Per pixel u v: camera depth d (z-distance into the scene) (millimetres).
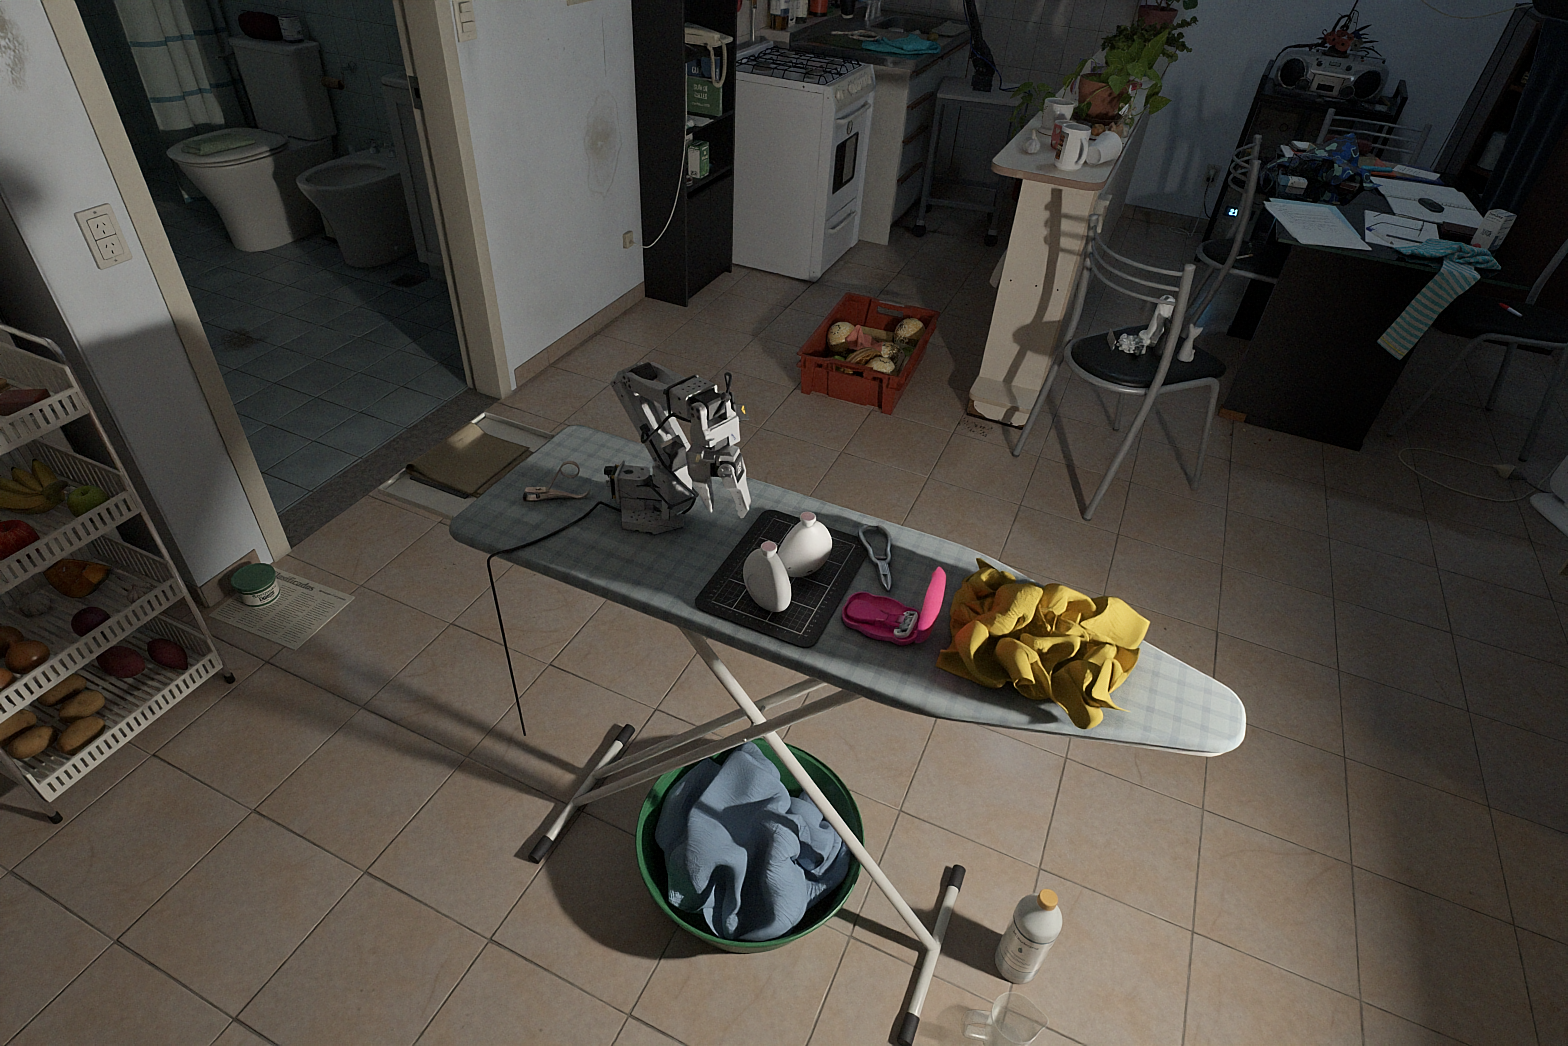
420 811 1853
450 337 3468
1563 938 1758
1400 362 2938
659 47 3173
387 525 2566
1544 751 2131
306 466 2767
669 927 1689
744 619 1145
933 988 1625
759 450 2965
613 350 3453
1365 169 3233
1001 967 1638
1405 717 2194
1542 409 3038
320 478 2723
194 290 3677
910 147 4304
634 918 1699
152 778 1879
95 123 1691
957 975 1646
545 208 3040
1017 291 3010
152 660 2035
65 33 1600
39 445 1769
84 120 1679
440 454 1405
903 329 3410
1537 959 1721
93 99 1675
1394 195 3097
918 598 1196
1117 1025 1590
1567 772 2084
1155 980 1656
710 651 1429
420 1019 1538
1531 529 2844
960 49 4606
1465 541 2775
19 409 1536
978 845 1859
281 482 2697
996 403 3119
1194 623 2420
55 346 1527
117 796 1841
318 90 3924
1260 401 3206
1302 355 3056
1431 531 2807
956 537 2658
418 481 1371
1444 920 1777
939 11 4775
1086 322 3873
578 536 1260
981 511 2765
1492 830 1949
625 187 3451
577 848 1807
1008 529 2702
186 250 3984
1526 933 1763
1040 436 3125
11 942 1598
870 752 2031
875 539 1289
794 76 3630
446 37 2410
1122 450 2607
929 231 4639
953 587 1217
